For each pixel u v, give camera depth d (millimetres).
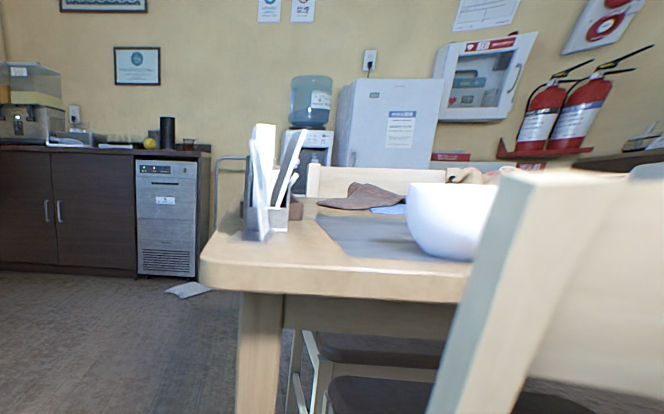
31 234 2865
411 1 2746
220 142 3123
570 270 223
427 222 392
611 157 2693
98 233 2810
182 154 2582
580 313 238
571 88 2761
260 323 429
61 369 1669
